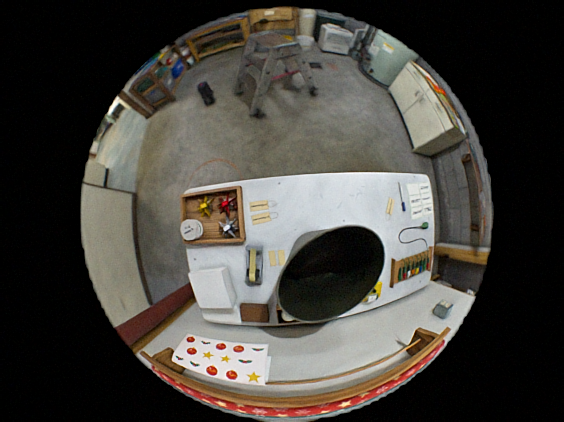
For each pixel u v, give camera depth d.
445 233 1.280
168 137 1.406
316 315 0.361
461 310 0.211
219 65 1.448
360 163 1.402
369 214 0.645
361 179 0.649
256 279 0.601
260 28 1.193
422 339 0.219
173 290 1.350
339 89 1.433
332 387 0.234
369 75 1.395
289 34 1.450
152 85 0.939
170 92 1.301
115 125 1.431
